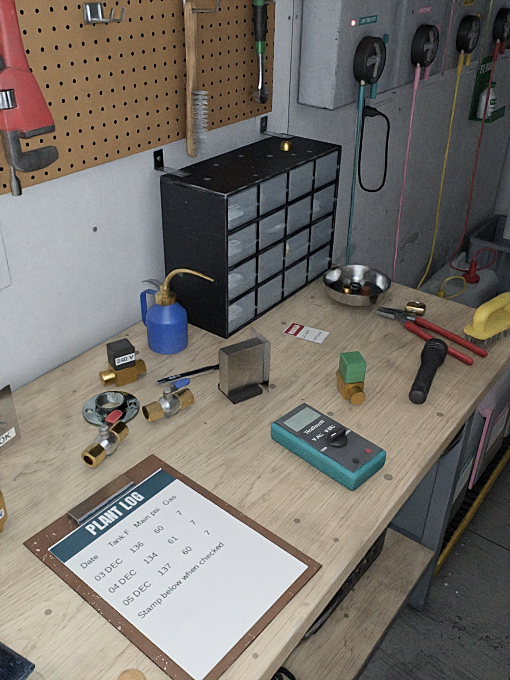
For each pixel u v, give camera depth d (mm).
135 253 1291
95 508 904
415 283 2665
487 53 2180
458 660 1696
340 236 1983
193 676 715
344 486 963
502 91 2739
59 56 984
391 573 1626
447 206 2666
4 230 1035
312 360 1249
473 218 3005
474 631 1767
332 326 1357
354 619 1516
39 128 895
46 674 719
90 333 1265
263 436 1061
